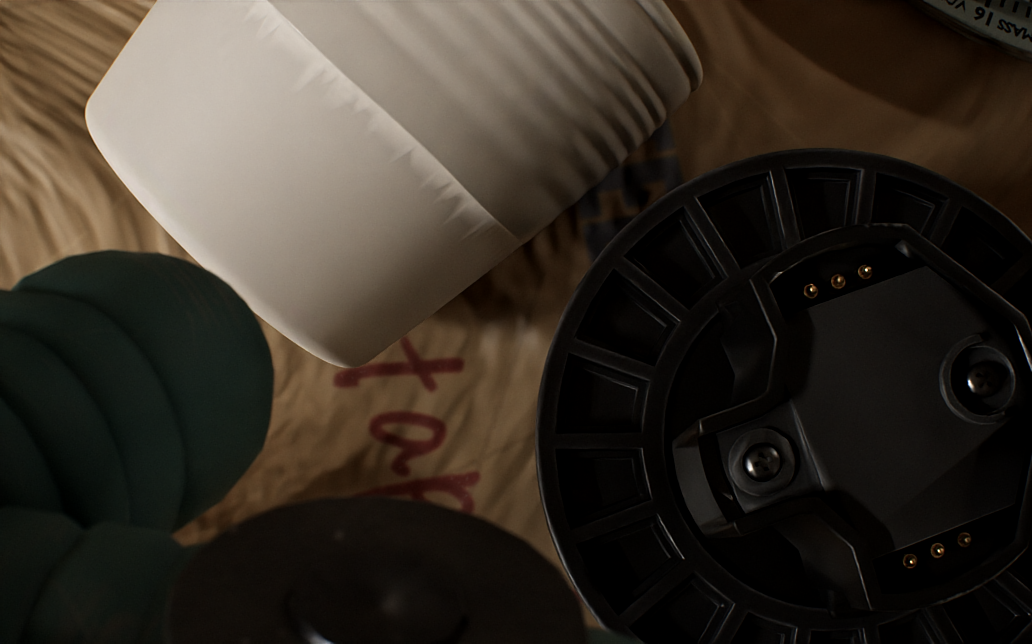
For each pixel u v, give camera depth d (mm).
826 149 185
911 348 152
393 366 228
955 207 184
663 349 182
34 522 61
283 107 174
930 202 186
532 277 229
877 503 150
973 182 230
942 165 231
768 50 234
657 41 181
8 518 61
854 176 186
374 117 174
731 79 233
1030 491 148
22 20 237
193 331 79
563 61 176
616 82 182
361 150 176
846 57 233
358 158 176
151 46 184
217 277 85
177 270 81
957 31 232
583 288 183
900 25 234
